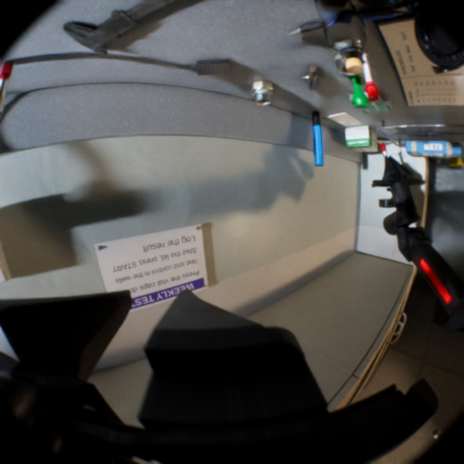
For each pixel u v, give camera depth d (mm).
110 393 248
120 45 146
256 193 466
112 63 177
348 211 797
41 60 102
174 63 218
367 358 310
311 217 620
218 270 440
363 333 385
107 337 74
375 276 646
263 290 541
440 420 386
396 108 323
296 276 626
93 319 68
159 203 339
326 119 495
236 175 425
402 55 135
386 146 701
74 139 217
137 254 326
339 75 247
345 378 277
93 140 248
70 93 189
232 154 409
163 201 342
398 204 404
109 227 292
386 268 693
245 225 463
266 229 506
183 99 304
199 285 413
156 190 331
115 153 275
